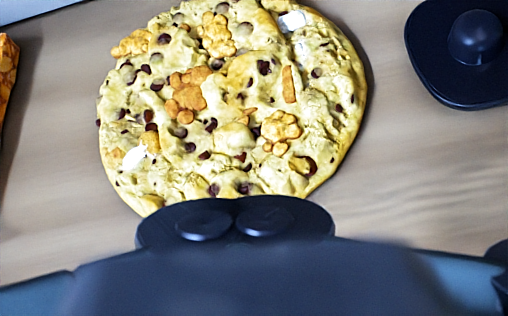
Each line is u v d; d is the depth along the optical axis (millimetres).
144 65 249
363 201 226
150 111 244
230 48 244
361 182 229
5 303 70
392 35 248
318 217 84
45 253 246
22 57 284
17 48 279
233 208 87
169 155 229
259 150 228
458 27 223
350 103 230
